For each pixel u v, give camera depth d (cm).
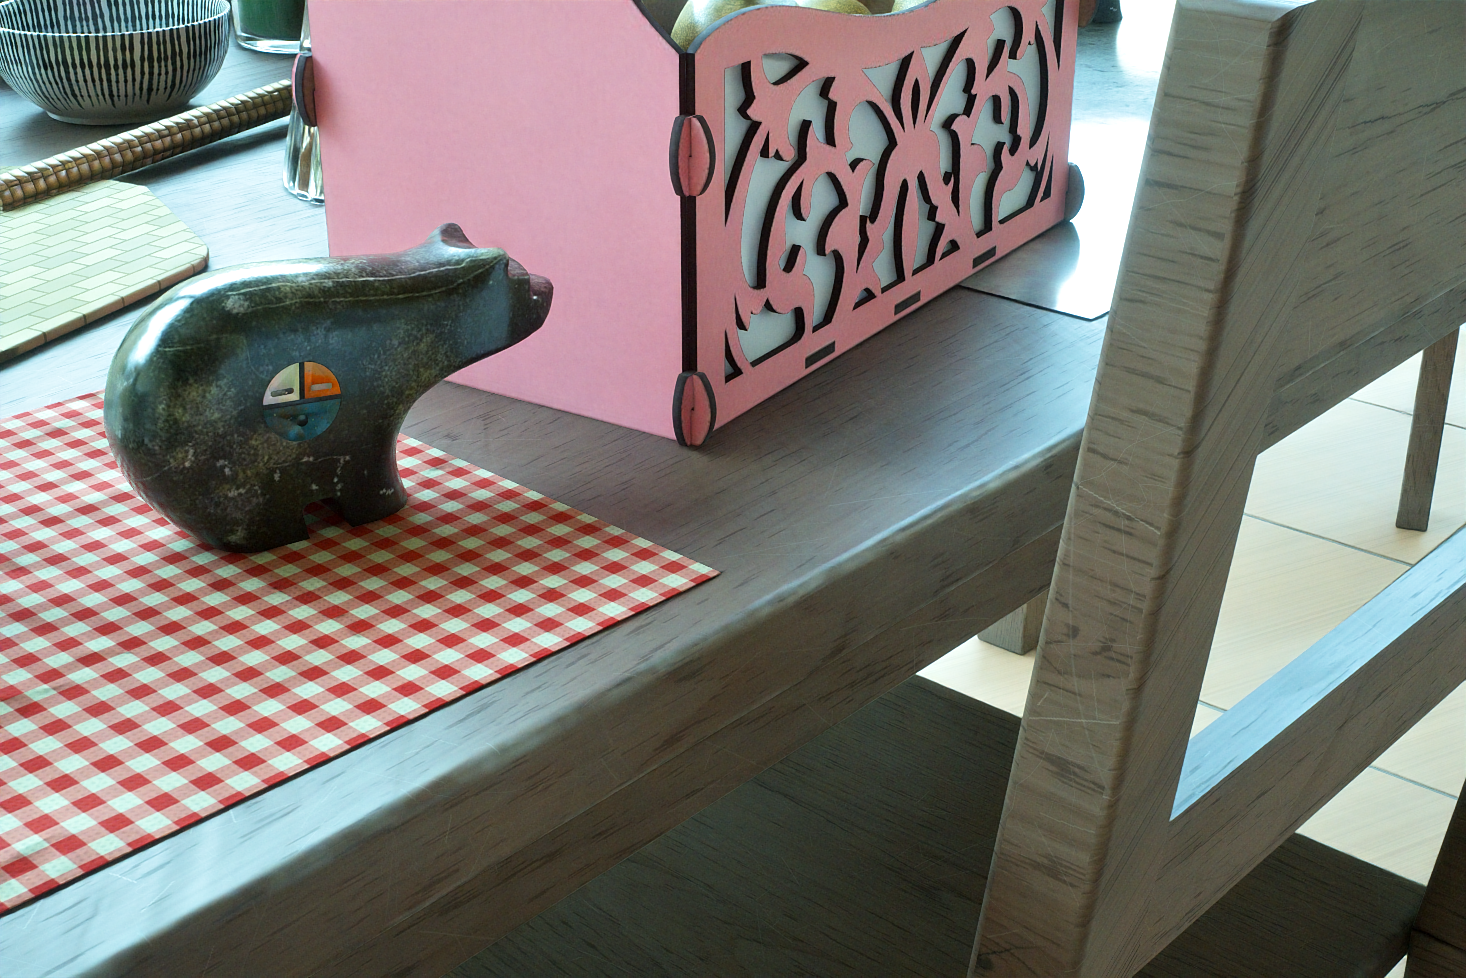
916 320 64.9
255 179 79.6
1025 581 68.7
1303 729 55.1
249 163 81.7
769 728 59.1
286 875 37.6
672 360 55.0
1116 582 41.9
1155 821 46.2
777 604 47.5
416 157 57.5
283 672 44.0
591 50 52.8
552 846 52.8
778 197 56.7
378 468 50.4
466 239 52.2
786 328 59.3
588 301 55.9
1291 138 37.5
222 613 46.5
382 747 41.4
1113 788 43.8
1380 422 252.5
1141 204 38.7
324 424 49.0
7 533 50.3
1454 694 191.6
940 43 62.8
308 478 49.3
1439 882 83.2
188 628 45.8
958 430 56.7
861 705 62.8
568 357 57.0
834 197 60.0
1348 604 208.2
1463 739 184.2
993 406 58.3
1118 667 42.6
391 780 40.3
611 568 48.6
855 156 60.5
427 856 40.4
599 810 53.9
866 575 50.0
